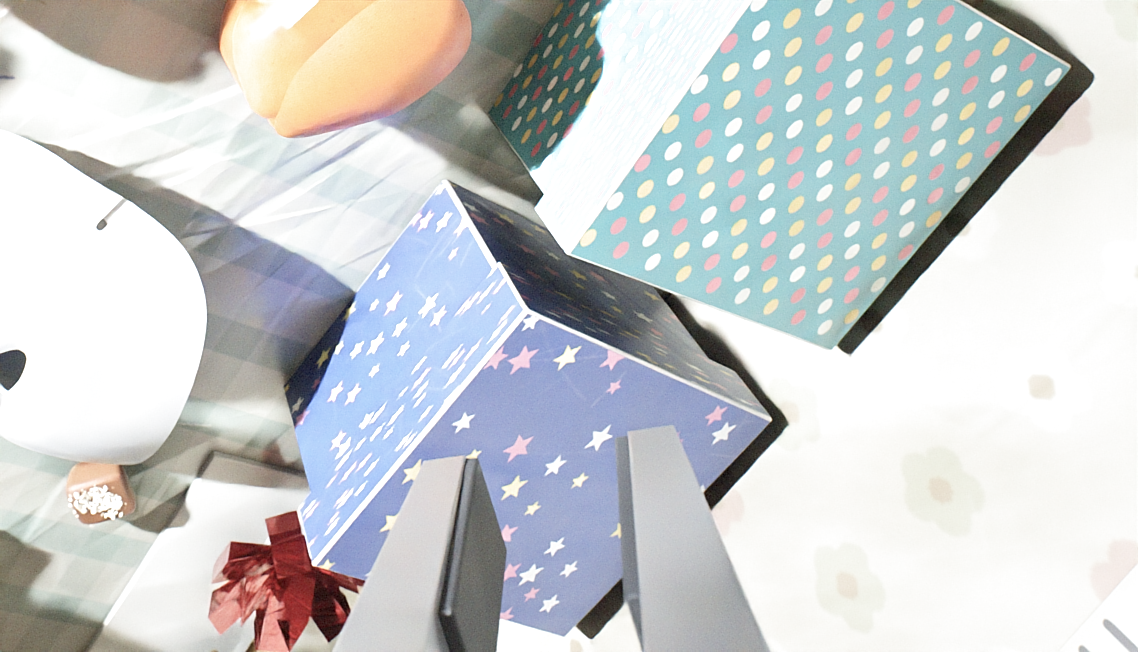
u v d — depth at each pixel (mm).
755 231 379
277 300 470
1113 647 317
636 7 388
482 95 444
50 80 402
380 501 401
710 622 105
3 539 499
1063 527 340
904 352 407
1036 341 369
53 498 494
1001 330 380
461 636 121
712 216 372
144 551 521
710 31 345
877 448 401
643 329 428
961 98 371
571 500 423
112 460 438
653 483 131
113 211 403
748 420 423
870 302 408
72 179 396
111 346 405
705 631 104
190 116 421
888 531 385
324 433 448
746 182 368
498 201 471
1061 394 356
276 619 502
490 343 381
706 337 488
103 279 400
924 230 396
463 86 441
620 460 139
